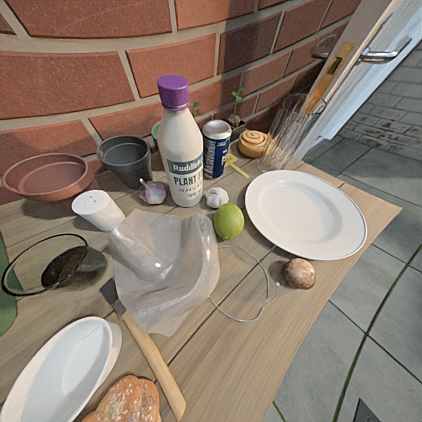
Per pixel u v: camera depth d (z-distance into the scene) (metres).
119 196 0.356
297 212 0.341
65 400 0.201
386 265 1.175
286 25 0.493
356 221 0.317
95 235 0.303
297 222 0.327
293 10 0.482
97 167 0.384
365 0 0.352
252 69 0.501
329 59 0.403
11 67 0.251
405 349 0.954
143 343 0.212
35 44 0.252
